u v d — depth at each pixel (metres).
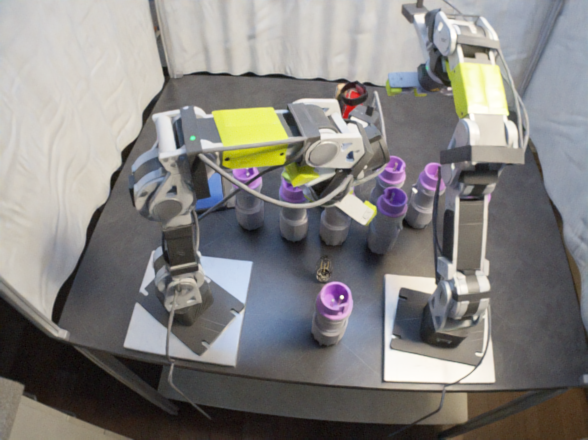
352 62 1.136
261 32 1.083
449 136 1.056
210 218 0.879
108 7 0.771
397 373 0.672
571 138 0.835
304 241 0.848
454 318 0.608
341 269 0.810
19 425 0.654
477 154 0.495
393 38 1.048
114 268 0.799
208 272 0.786
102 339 0.707
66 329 0.713
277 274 0.801
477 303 0.586
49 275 0.724
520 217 0.896
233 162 0.454
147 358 0.691
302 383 0.682
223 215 0.884
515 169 0.992
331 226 0.785
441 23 0.538
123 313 0.741
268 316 0.748
